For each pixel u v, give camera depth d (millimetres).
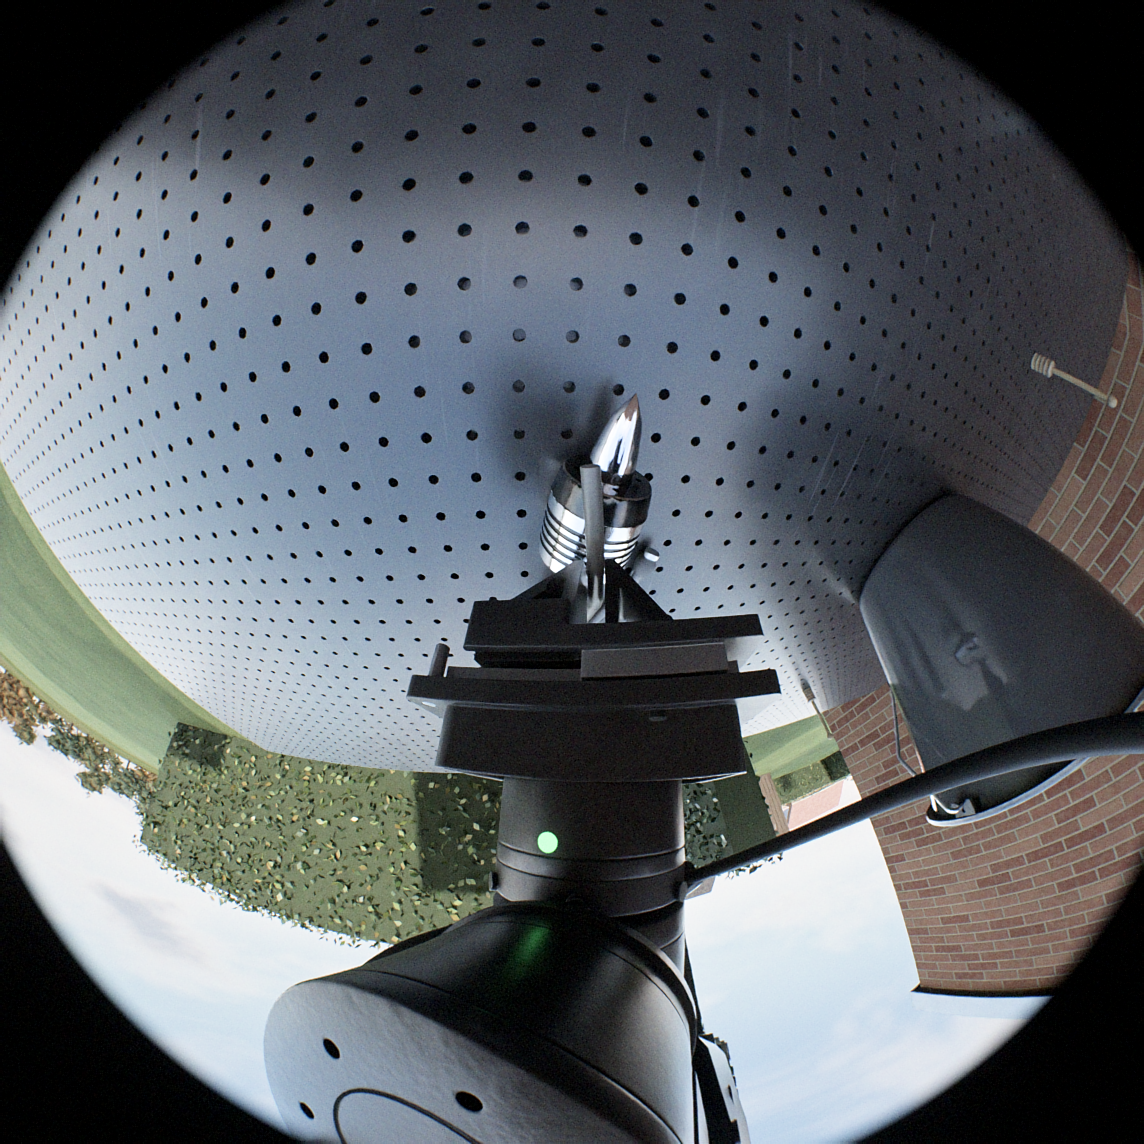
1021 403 147
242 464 138
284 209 60
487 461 172
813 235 95
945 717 164
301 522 175
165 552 158
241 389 111
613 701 77
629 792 70
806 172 70
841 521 237
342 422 141
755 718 585
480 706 83
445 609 247
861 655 483
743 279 116
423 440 159
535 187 84
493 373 141
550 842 62
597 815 65
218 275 67
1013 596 126
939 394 154
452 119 54
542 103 54
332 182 60
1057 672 76
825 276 110
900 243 85
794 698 552
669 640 85
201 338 83
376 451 156
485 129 61
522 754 74
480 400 149
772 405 165
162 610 198
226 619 222
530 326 128
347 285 97
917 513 244
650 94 52
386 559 206
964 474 213
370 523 187
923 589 211
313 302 97
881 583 268
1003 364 123
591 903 52
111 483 102
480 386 144
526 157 73
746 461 190
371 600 235
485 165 73
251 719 388
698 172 80
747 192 84
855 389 157
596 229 100
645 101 54
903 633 230
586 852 60
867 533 253
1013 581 129
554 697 80
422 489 177
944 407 162
